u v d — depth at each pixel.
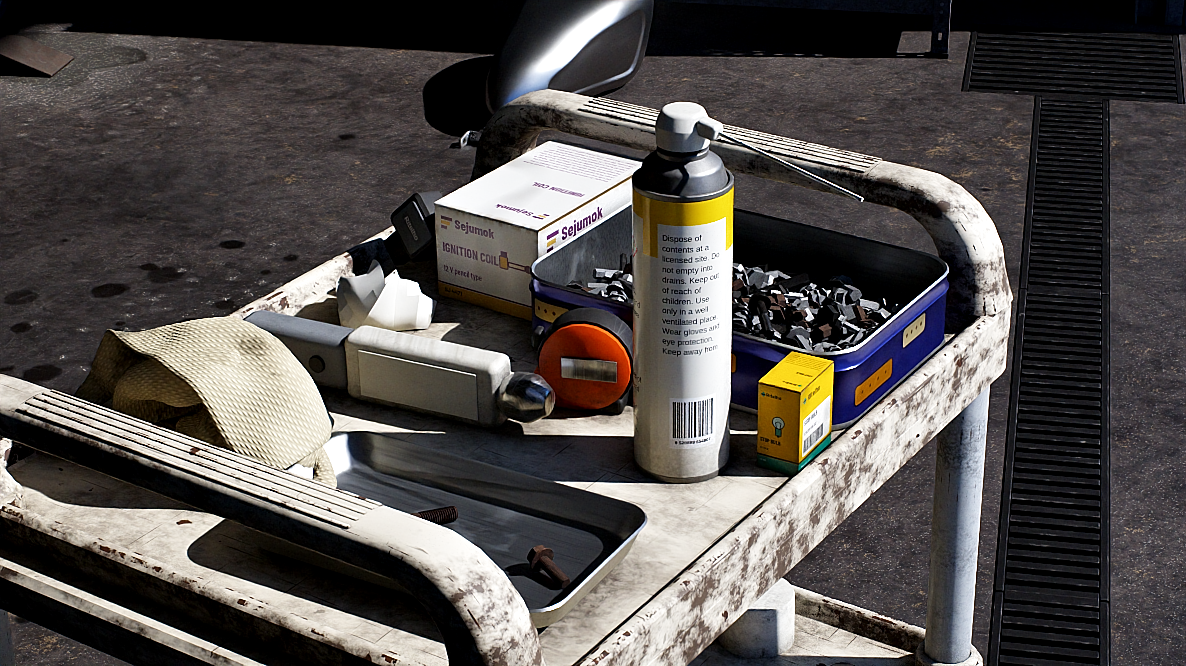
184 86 4.671
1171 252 3.848
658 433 1.481
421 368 1.563
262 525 1.276
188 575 1.369
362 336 1.584
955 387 1.646
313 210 4.064
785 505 1.443
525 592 1.362
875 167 1.709
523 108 1.861
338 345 1.590
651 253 1.426
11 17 5.107
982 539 3.012
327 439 1.483
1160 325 3.592
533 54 4.383
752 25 4.982
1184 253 3.844
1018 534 3.029
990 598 2.881
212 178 4.210
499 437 1.555
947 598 1.812
